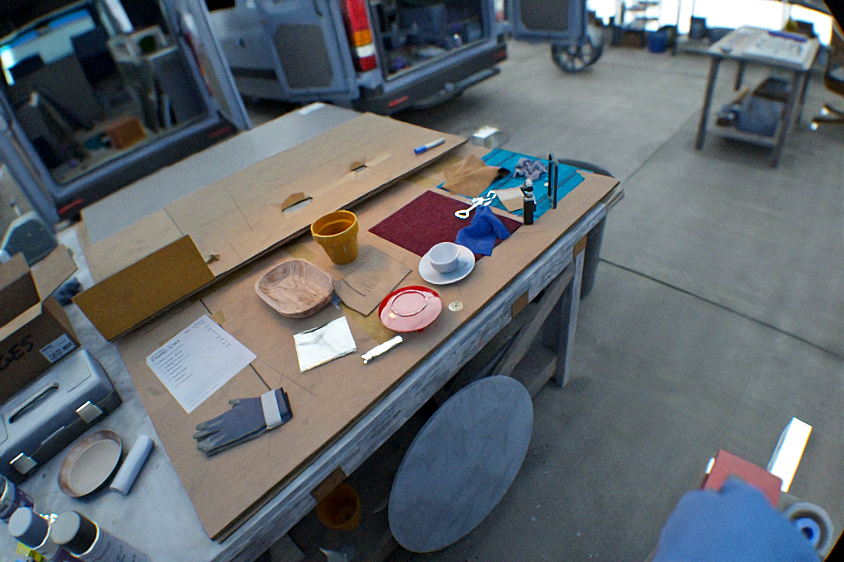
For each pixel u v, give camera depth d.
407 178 1.690
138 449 0.901
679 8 4.789
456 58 4.349
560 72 5.217
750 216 2.521
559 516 1.475
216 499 0.800
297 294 1.232
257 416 0.916
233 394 1.000
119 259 1.511
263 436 0.897
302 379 1.000
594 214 1.333
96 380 0.993
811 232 2.310
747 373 1.738
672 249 2.424
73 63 4.828
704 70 4.621
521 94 4.802
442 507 1.319
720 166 3.010
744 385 1.700
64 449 0.974
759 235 2.377
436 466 1.237
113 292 1.117
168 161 3.980
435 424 1.180
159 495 0.847
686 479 1.474
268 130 2.338
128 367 1.127
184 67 3.961
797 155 2.965
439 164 1.735
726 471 0.614
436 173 1.680
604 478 1.545
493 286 1.127
